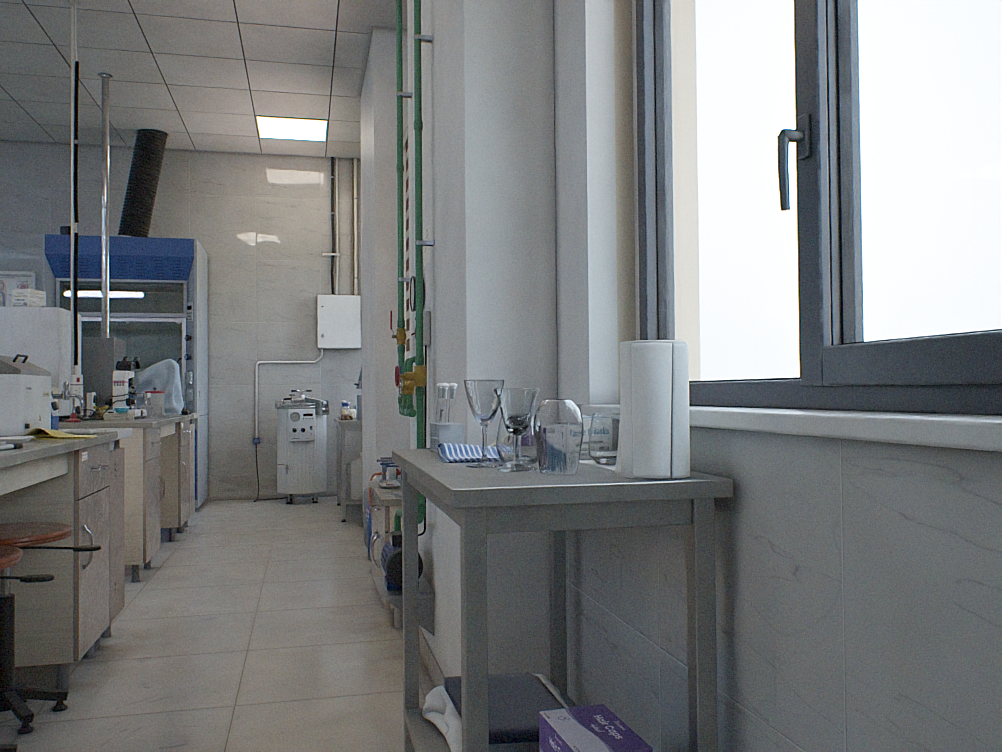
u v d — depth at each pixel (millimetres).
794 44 1432
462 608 1303
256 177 8123
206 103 6719
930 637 958
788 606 1240
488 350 2324
